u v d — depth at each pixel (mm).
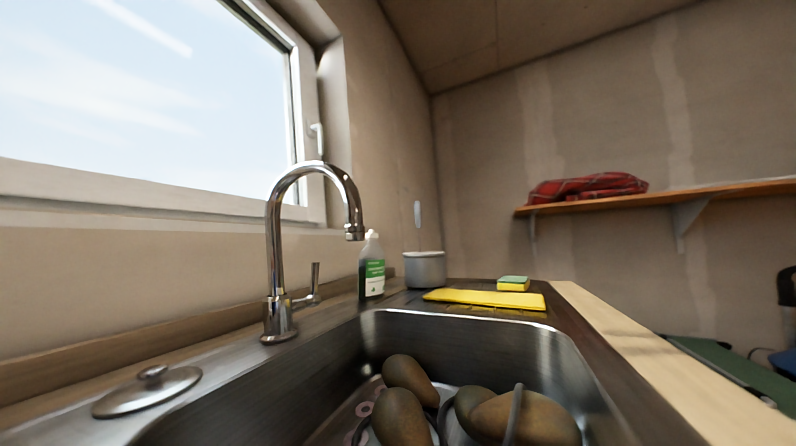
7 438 156
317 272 384
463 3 1053
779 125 993
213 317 334
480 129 1547
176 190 405
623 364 208
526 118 1425
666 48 1149
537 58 1396
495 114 1505
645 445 129
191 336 310
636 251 1198
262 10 596
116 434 156
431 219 1472
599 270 1266
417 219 659
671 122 1140
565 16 1138
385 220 900
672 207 1135
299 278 507
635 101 1200
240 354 269
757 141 1020
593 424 191
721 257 1067
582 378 219
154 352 277
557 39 1269
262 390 242
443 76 1510
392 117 1054
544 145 1382
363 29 879
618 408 158
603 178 983
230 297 380
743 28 1038
